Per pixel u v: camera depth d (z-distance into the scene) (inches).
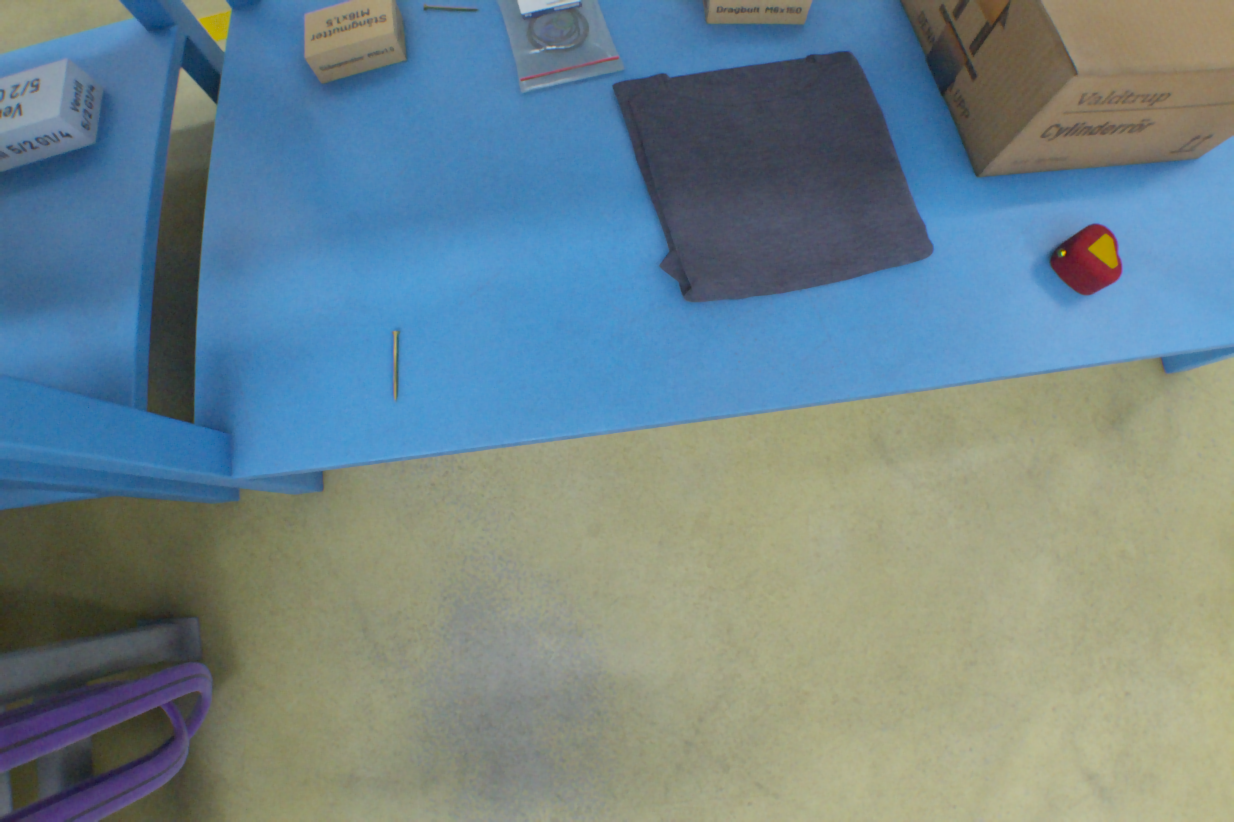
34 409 11.49
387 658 24.92
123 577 25.37
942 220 21.00
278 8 22.95
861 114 20.86
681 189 20.71
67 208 21.25
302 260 20.68
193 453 17.30
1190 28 15.65
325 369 19.94
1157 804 23.43
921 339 20.16
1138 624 25.02
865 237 20.20
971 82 20.04
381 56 21.66
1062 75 15.74
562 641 25.13
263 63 22.38
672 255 20.23
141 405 20.17
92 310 20.40
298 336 20.16
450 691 24.70
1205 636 24.85
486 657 24.98
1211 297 20.59
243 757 23.96
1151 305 20.49
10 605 25.00
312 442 19.49
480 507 26.13
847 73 21.47
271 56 22.44
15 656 16.50
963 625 25.16
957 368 19.98
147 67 22.51
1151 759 23.83
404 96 21.92
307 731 24.25
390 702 24.57
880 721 24.44
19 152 20.97
